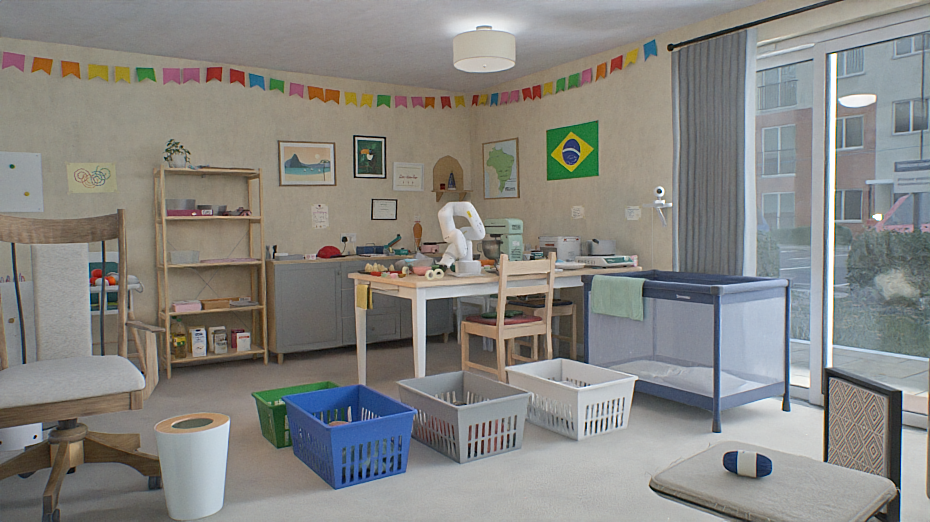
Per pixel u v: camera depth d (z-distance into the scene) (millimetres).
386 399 2979
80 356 2749
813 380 3695
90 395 2355
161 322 4815
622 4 3801
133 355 4279
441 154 6176
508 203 5878
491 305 5345
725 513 989
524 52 4842
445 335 5784
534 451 3022
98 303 4511
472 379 3426
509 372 3550
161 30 4183
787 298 3570
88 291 2816
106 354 4673
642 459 2902
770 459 1082
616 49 4734
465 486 2630
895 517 2238
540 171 5492
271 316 4970
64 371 2415
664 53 4380
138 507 2473
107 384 2388
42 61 4393
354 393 3211
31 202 4385
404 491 2589
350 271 5216
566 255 4773
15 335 4300
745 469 1078
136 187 4745
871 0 3298
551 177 5374
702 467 1133
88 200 4579
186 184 4933
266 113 5249
